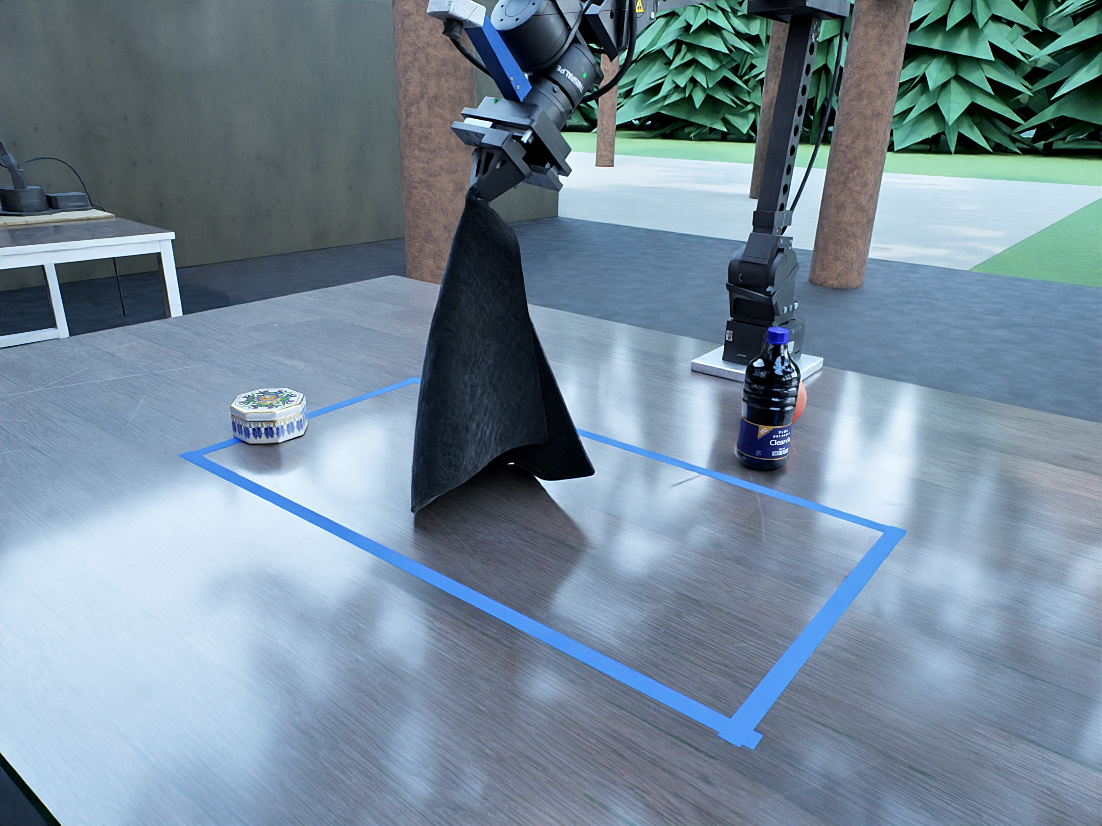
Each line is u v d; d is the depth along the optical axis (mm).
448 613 647
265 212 6090
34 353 1258
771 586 695
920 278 5998
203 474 873
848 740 529
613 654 604
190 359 1250
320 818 462
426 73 4327
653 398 1134
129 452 922
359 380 1176
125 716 534
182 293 4985
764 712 550
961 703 565
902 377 3758
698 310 4906
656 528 785
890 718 549
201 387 1132
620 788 486
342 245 6718
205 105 5543
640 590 684
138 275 5437
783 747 521
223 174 5762
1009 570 730
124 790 478
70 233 2419
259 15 5680
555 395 791
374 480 869
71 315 4430
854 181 5336
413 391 1138
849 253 5504
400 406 1081
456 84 4387
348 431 995
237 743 513
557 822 463
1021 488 890
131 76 5139
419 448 761
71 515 783
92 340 1331
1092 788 498
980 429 1053
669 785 490
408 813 466
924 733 537
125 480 856
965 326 4681
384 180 6877
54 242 2271
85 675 571
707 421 1056
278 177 6101
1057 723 550
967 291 5596
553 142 722
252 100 5793
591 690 566
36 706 542
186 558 715
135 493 829
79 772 490
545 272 5899
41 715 534
